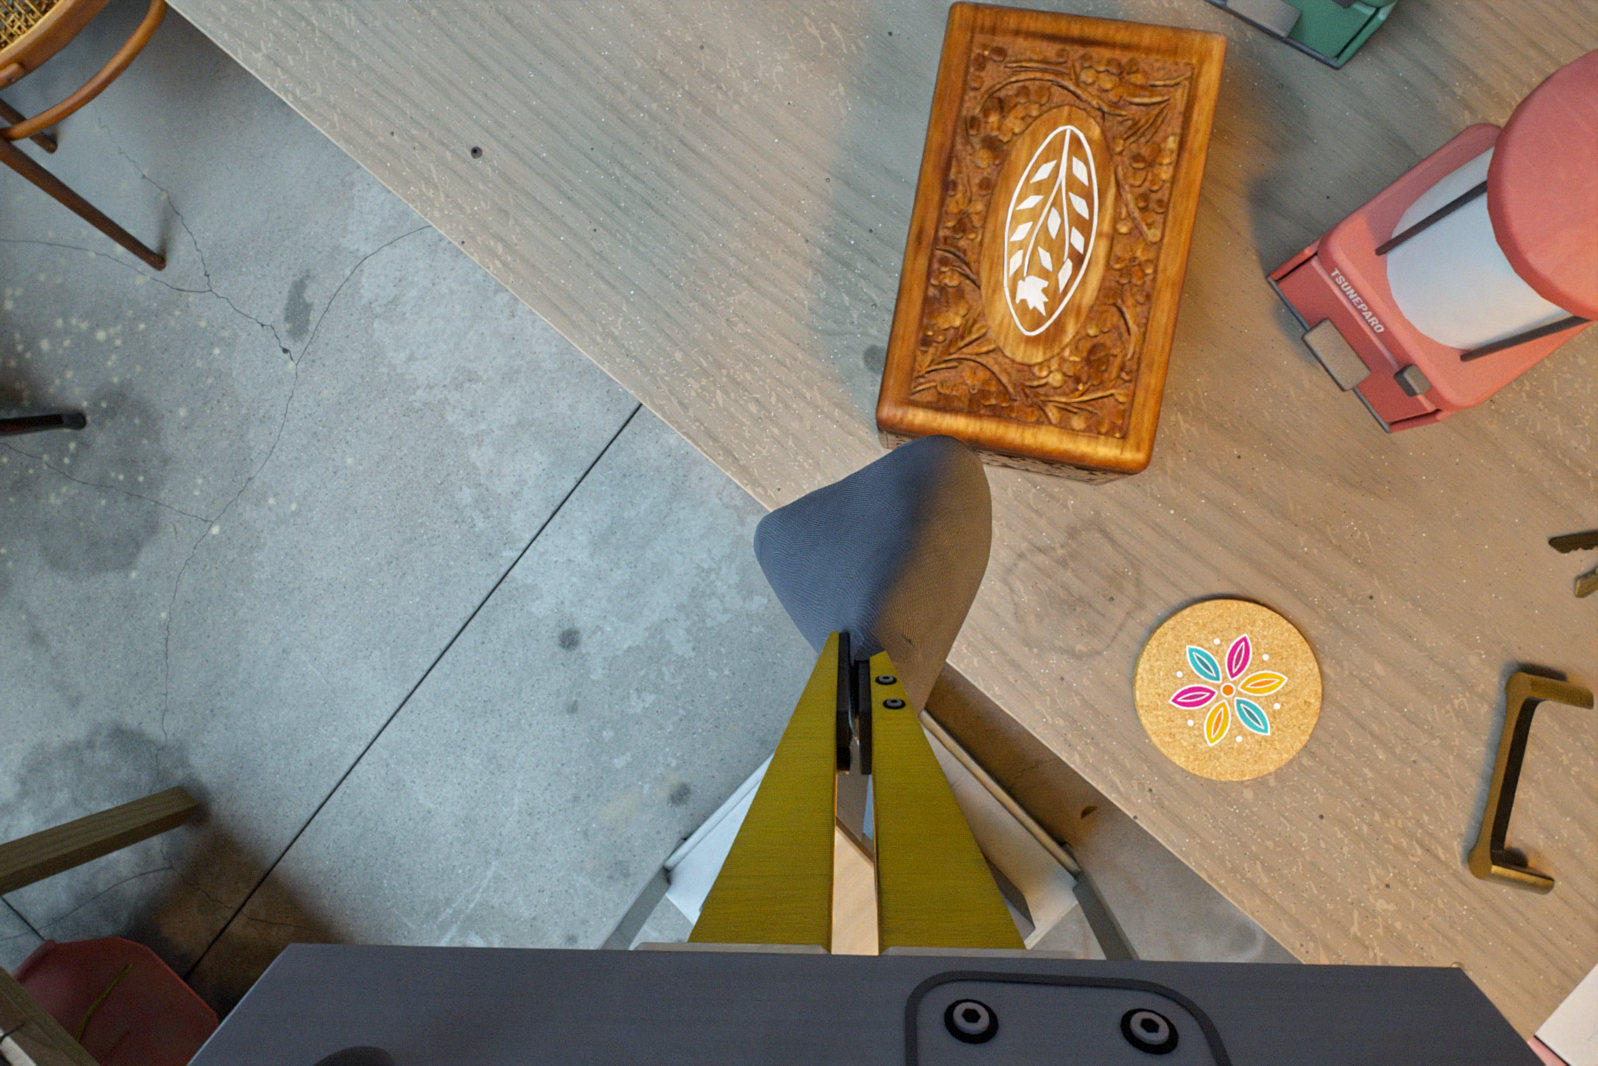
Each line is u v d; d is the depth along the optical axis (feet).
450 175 1.753
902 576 0.581
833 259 1.672
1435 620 1.552
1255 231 1.594
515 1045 0.195
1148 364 1.317
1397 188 1.366
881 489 0.669
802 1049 0.192
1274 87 1.595
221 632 4.614
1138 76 1.325
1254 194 1.595
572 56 1.731
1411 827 1.551
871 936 1.515
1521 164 1.043
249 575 4.603
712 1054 0.192
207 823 4.605
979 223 1.346
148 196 4.697
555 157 1.732
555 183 1.731
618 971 0.215
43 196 4.761
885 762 0.411
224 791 4.598
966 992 0.206
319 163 4.600
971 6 1.357
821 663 0.522
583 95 1.728
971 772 3.780
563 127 1.731
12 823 4.719
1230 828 1.582
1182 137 1.317
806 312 1.676
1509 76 1.554
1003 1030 0.196
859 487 0.692
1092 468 1.359
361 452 4.551
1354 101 1.580
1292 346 1.584
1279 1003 0.201
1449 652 1.549
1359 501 1.568
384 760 4.511
